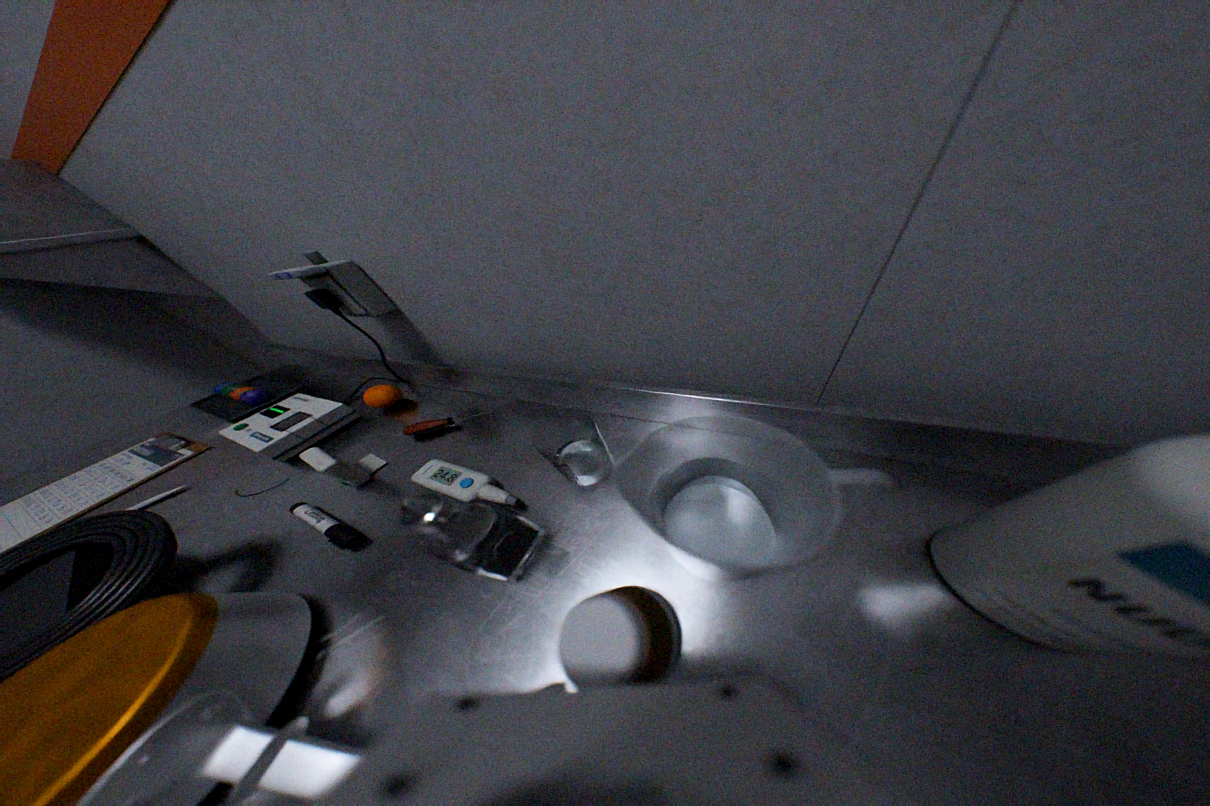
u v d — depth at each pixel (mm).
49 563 296
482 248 365
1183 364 221
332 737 198
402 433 481
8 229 559
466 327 521
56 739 161
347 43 241
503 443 420
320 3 226
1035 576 156
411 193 336
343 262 463
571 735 83
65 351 1034
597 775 58
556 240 320
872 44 158
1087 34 137
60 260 631
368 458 435
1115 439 215
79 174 558
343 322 685
